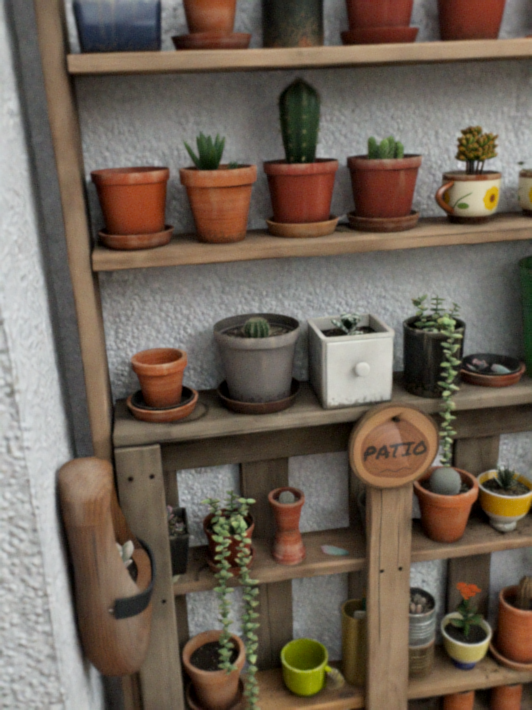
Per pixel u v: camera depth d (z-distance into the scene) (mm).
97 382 857
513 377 950
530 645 1112
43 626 709
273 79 881
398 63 828
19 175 732
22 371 656
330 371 889
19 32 821
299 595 1133
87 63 738
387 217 864
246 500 962
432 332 896
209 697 1047
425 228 883
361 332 894
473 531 1057
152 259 813
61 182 779
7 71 724
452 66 911
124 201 804
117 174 788
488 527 1065
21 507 665
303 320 986
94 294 833
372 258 974
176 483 1017
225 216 824
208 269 944
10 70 742
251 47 866
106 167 881
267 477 1035
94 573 779
